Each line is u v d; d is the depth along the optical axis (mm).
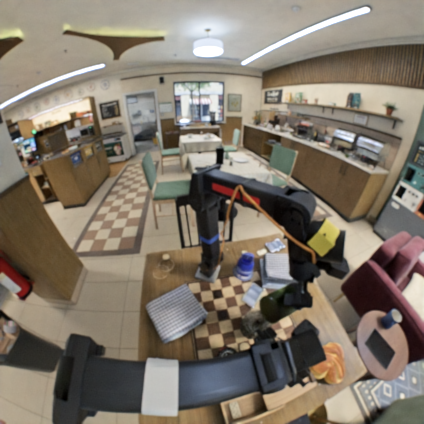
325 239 212
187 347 403
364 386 402
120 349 839
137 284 1329
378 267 657
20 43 791
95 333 907
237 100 4616
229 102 4631
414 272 599
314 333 173
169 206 2409
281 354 146
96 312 1058
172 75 3911
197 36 2070
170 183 1971
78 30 1154
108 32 1467
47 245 912
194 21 1550
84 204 2478
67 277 1068
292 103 3036
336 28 1047
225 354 350
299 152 2751
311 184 2570
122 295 1224
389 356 290
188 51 2814
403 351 270
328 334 370
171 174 3486
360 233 1677
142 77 3788
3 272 553
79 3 686
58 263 998
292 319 448
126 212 2306
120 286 1299
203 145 3041
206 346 405
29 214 770
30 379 449
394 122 1164
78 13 832
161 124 4749
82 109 3892
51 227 987
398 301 454
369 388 373
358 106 1615
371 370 288
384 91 1151
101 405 61
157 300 478
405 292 496
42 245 860
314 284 549
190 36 2060
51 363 576
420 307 360
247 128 4801
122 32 1577
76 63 2179
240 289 577
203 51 2066
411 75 672
